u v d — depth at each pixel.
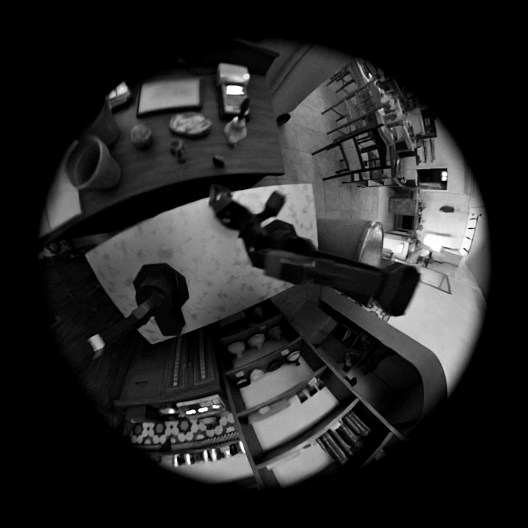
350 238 0.700
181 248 0.349
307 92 0.454
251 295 0.522
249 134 0.319
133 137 0.143
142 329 0.347
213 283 0.433
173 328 0.358
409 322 0.856
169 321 0.345
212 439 0.352
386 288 0.149
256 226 0.230
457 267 1.108
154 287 0.274
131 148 0.177
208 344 0.838
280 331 1.127
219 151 0.308
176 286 0.367
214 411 0.453
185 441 0.293
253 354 1.064
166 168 0.260
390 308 0.156
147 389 0.414
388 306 0.151
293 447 0.227
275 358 0.819
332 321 1.668
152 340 0.377
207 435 0.373
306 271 0.178
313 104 0.907
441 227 2.003
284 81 0.296
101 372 0.267
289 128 0.966
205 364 0.672
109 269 0.244
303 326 1.784
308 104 0.890
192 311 0.428
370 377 1.779
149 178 0.246
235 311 0.514
